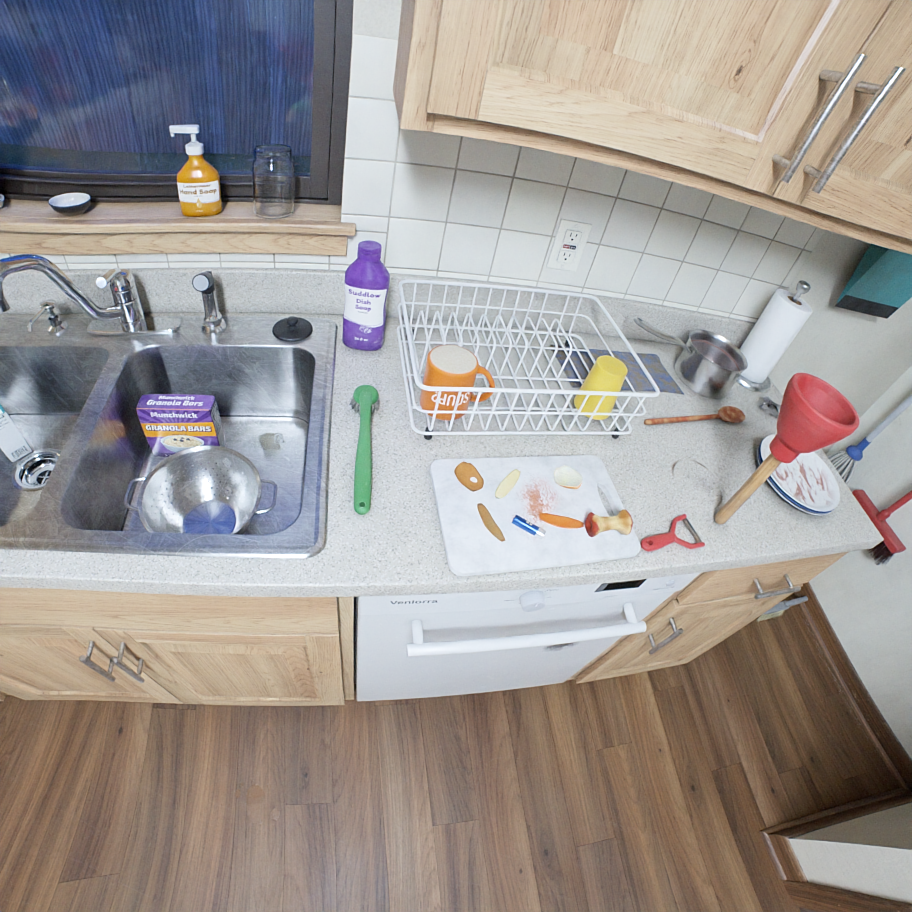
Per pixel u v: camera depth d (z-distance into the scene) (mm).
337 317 994
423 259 950
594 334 1125
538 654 1059
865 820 1142
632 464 851
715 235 959
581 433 845
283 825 1060
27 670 845
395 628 817
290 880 980
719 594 920
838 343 1255
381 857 1050
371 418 816
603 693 1452
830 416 603
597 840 1142
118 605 635
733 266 1026
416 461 770
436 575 644
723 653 1601
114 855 946
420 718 1324
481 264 974
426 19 411
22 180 746
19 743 1048
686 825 1188
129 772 1062
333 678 988
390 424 814
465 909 996
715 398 1042
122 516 791
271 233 845
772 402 1038
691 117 493
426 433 781
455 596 726
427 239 917
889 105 495
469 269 980
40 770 1021
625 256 989
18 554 537
